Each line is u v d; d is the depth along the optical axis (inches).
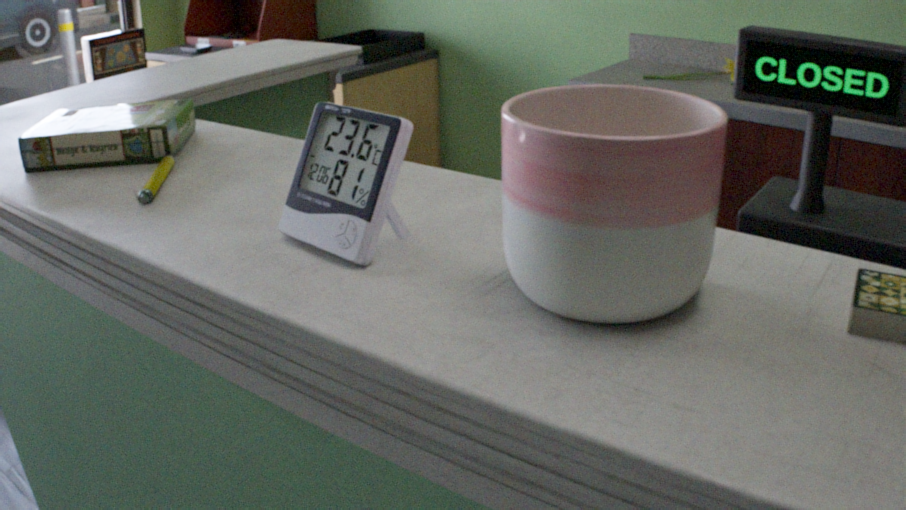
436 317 19.99
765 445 14.72
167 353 28.58
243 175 30.89
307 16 124.23
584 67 101.44
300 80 57.12
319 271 22.61
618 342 18.62
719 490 13.86
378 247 24.10
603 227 17.79
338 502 24.86
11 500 73.57
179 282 22.77
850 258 22.47
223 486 29.60
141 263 23.88
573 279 18.55
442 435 19.49
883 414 15.31
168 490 33.30
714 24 89.32
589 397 16.57
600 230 17.83
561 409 16.21
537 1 102.23
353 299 20.98
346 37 114.83
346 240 22.74
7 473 77.64
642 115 21.78
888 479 13.40
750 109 74.26
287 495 26.72
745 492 13.58
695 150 17.39
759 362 17.52
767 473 13.94
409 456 21.01
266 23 117.84
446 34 112.61
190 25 128.82
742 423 15.44
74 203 28.49
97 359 33.16
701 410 15.94
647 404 16.24
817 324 18.97
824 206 25.54
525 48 105.71
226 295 21.46
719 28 89.12
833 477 13.65
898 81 22.23
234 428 27.34
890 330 17.90
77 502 43.47
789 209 25.83
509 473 18.69
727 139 76.77
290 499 26.70
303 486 25.83
